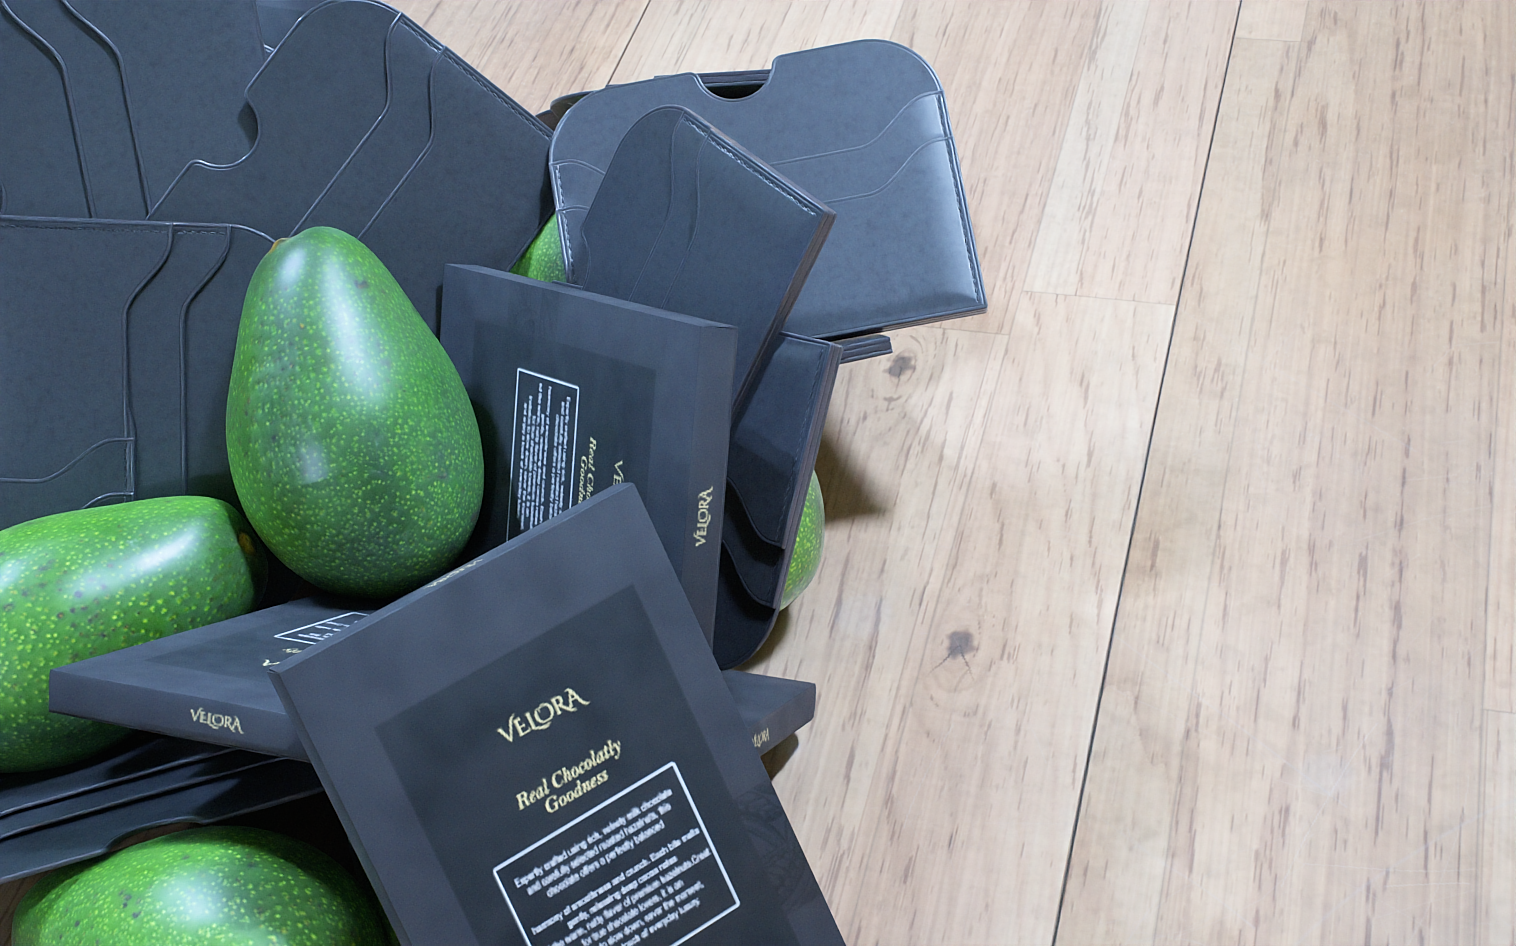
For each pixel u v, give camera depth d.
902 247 0.590
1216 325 0.674
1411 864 0.535
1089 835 0.546
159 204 0.594
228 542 0.564
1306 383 0.653
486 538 0.582
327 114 0.601
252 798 0.517
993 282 0.695
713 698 0.484
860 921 0.533
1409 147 0.727
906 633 0.596
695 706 0.482
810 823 0.554
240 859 0.487
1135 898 0.533
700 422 0.493
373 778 0.453
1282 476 0.627
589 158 0.607
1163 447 0.639
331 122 0.602
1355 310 0.674
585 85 0.785
